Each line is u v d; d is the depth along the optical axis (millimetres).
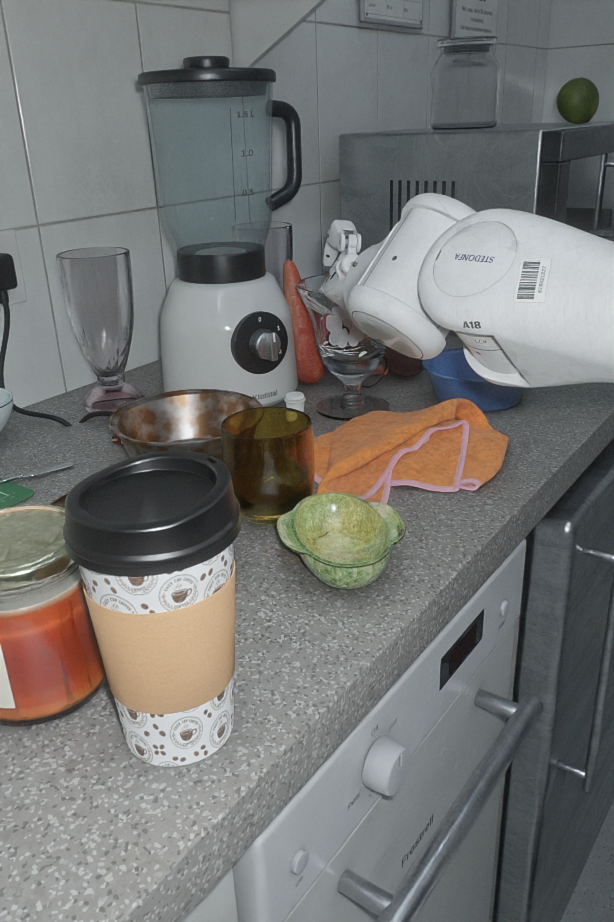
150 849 375
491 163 1186
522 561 804
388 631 526
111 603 374
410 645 545
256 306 882
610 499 880
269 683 482
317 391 987
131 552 354
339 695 471
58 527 455
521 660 875
